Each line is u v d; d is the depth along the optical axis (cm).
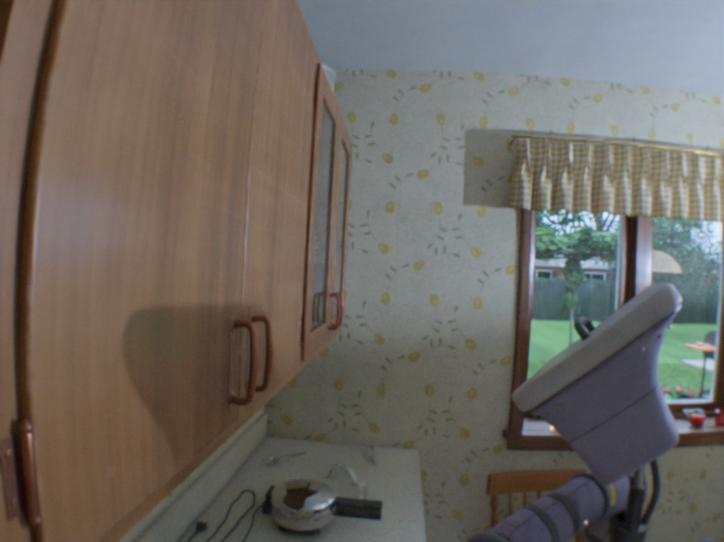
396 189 167.5
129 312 31.8
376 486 131.0
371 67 167.8
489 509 161.0
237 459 135.4
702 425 152.3
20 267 22.1
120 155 29.6
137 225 32.5
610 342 44.5
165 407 37.4
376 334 167.0
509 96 164.0
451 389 163.8
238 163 52.8
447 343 164.3
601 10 114.1
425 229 166.1
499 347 162.4
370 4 124.5
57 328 24.1
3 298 20.9
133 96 30.4
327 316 125.7
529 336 160.7
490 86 164.8
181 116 38.0
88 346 27.0
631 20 116.2
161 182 35.6
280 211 72.6
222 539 96.0
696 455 152.7
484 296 163.4
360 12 129.1
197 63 40.0
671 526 152.7
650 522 153.8
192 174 41.1
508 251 162.9
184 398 41.1
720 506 150.5
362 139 169.3
